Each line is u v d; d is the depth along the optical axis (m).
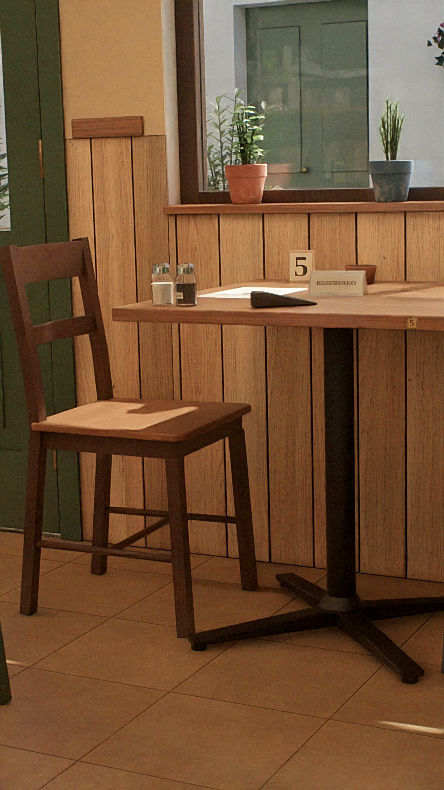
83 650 2.834
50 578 3.349
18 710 2.524
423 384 3.165
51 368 3.639
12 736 2.408
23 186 3.585
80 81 3.454
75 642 2.884
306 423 3.320
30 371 2.967
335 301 2.660
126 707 2.525
